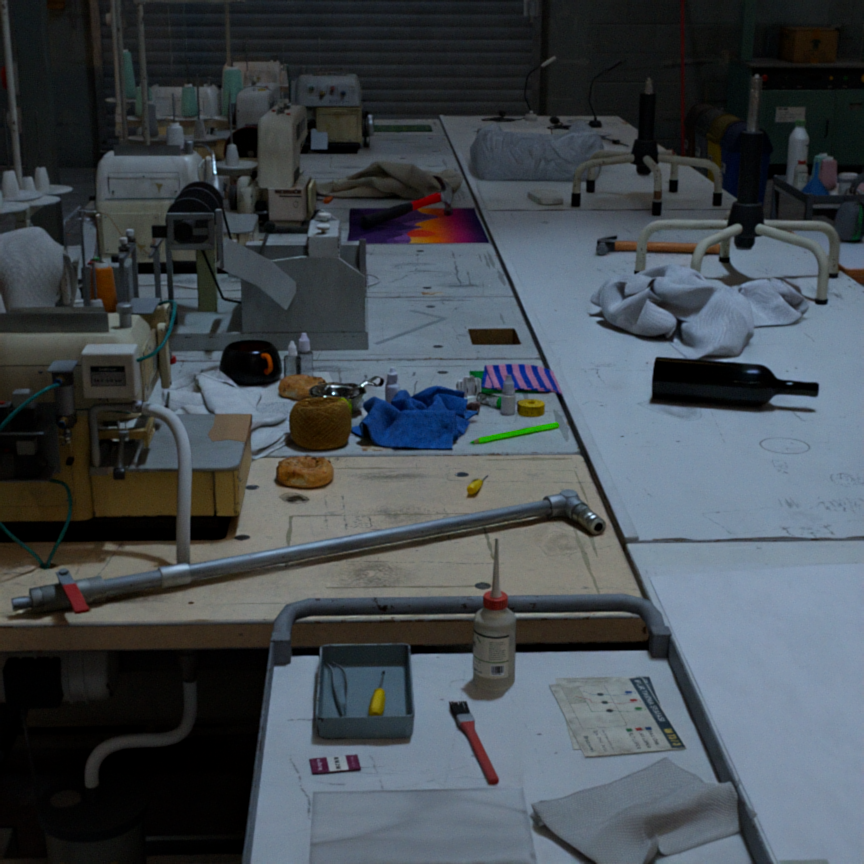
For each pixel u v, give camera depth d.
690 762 1.428
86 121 10.280
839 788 1.428
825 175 4.985
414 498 2.134
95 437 1.918
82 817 1.873
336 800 1.361
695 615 1.792
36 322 1.938
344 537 1.923
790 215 8.726
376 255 3.768
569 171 5.225
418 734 1.476
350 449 2.338
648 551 1.982
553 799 1.366
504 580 1.863
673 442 2.414
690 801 1.320
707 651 1.702
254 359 2.645
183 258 3.551
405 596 1.816
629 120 10.445
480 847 1.292
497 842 1.299
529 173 5.176
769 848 1.336
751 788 1.427
